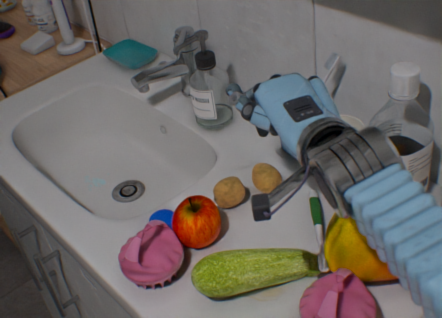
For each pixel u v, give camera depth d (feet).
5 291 6.495
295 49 3.260
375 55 2.839
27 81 4.654
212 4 3.642
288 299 2.501
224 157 3.311
